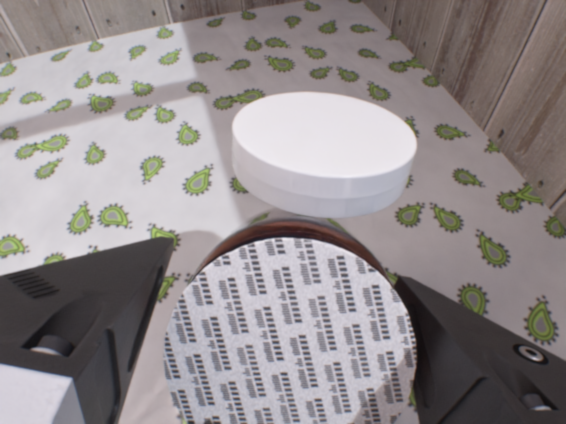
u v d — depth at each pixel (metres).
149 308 0.097
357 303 0.094
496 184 0.398
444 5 0.446
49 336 0.056
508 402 0.064
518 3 0.344
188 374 0.096
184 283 0.336
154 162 0.421
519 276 0.335
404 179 0.133
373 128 0.145
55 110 0.480
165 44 0.565
